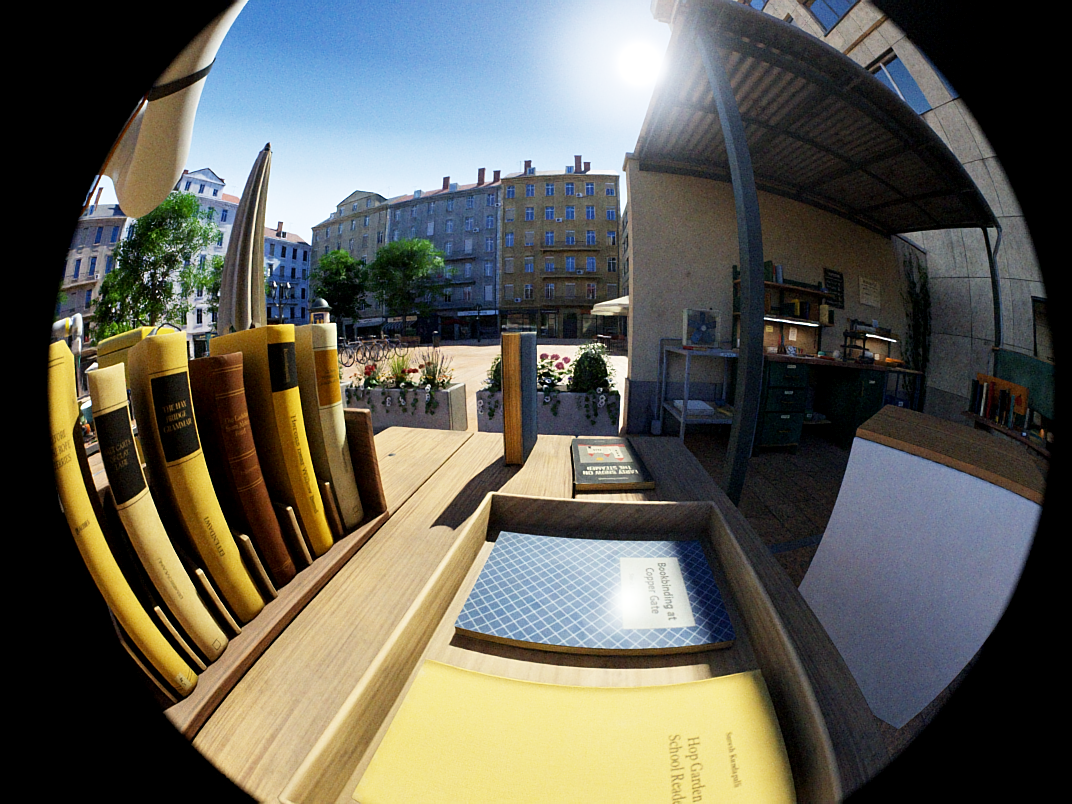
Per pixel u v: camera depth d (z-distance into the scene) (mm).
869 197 1683
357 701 80
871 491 459
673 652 150
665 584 210
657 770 57
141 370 73
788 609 166
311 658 119
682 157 2267
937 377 2133
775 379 2072
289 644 121
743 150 798
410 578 230
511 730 85
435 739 73
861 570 436
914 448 363
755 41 613
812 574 582
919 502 320
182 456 94
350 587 203
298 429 209
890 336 2193
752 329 939
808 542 1113
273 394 185
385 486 395
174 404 90
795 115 1075
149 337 68
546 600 201
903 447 394
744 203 849
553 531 309
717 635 150
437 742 72
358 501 286
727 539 228
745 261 913
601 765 64
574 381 2561
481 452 540
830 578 522
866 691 227
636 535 296
